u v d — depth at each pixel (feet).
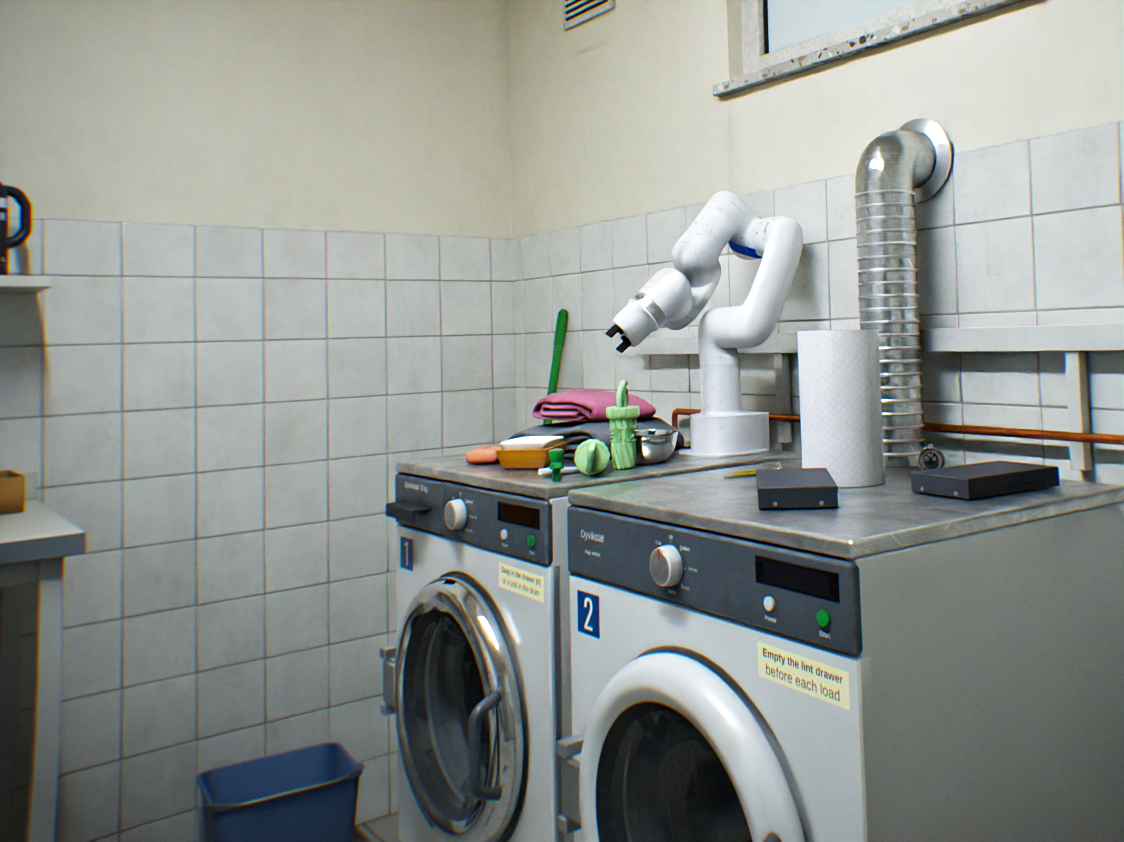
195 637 8.160
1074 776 4.558
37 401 7.594
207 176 8.409
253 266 8.567
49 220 7.699
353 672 8.904
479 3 9.999
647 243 8.331
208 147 8.425
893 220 5.808
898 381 5.766
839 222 6.683
